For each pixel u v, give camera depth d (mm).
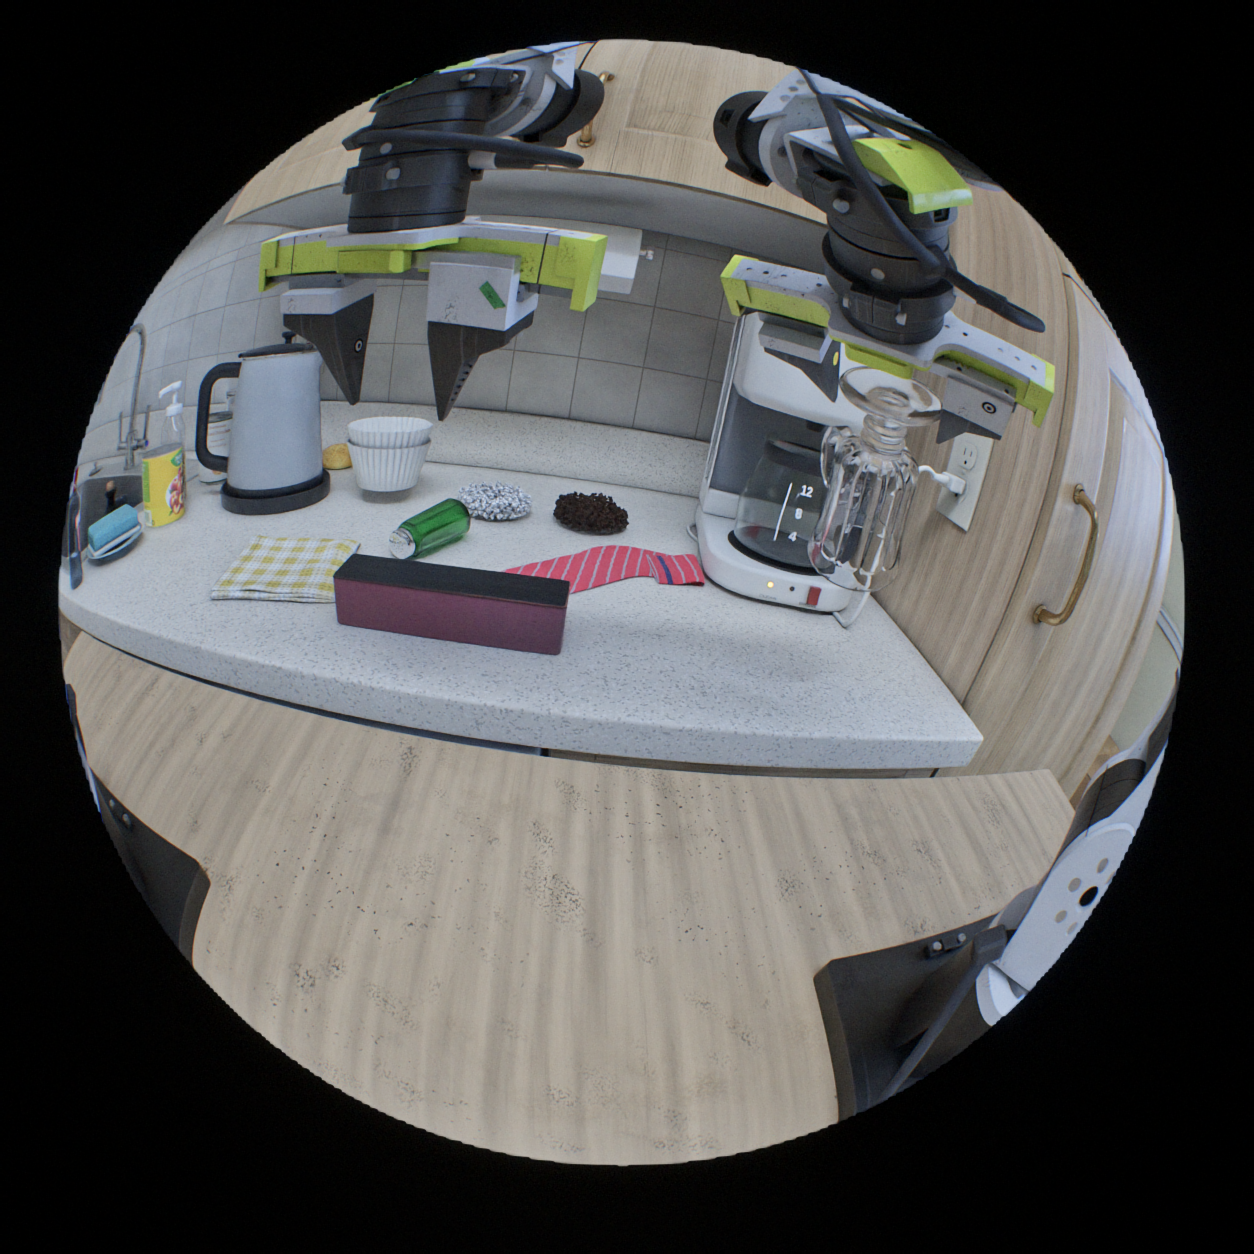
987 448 467
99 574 393
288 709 301
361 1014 149
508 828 265
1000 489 453
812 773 490
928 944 199
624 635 505
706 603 593
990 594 463
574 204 635
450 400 252
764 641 539
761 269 250
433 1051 144
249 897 178
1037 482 394
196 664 367
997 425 220
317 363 611
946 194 115
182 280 650
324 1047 121
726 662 492
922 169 110
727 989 195
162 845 161
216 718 272
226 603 421
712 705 431
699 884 251
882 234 153
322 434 873
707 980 199
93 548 389
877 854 277
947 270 152
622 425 914
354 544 557
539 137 192
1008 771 526
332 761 275
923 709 469
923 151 104
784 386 509
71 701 111
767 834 287
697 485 953
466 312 200
